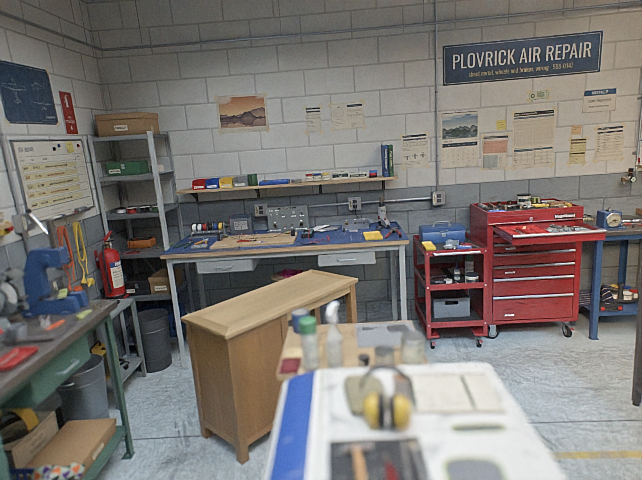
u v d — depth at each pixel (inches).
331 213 155.51
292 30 143.18
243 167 153.02
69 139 128.13
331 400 58.53
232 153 152.17
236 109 148.89
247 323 94.44
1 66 105.35
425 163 150.67
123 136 136.40
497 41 141.84
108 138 136.68
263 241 135.48
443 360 133.70
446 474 44.98
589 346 136.37
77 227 127.57
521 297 138.99
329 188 153.63
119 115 136.95
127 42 145.61
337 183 153.17
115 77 148.10
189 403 121.24
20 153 108.69
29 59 115.12
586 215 152.84
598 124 146.44
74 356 84.06
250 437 97.93
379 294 161.33
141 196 156.37
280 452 51.03
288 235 141.33
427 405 55.95
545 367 126.41
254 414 98.29
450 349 139.98
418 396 57.94
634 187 150.33
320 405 57.80
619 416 104.38
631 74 142.88
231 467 96.44
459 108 146.60
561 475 44.04
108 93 149.28
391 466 44.88
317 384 62.77
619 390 114.03
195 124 150.46
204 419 105.07
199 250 132.89
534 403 110.82
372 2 140.71
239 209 156.24
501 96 145.46
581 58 142.19
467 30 141.57
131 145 152.69
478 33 141.66
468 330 152.04
